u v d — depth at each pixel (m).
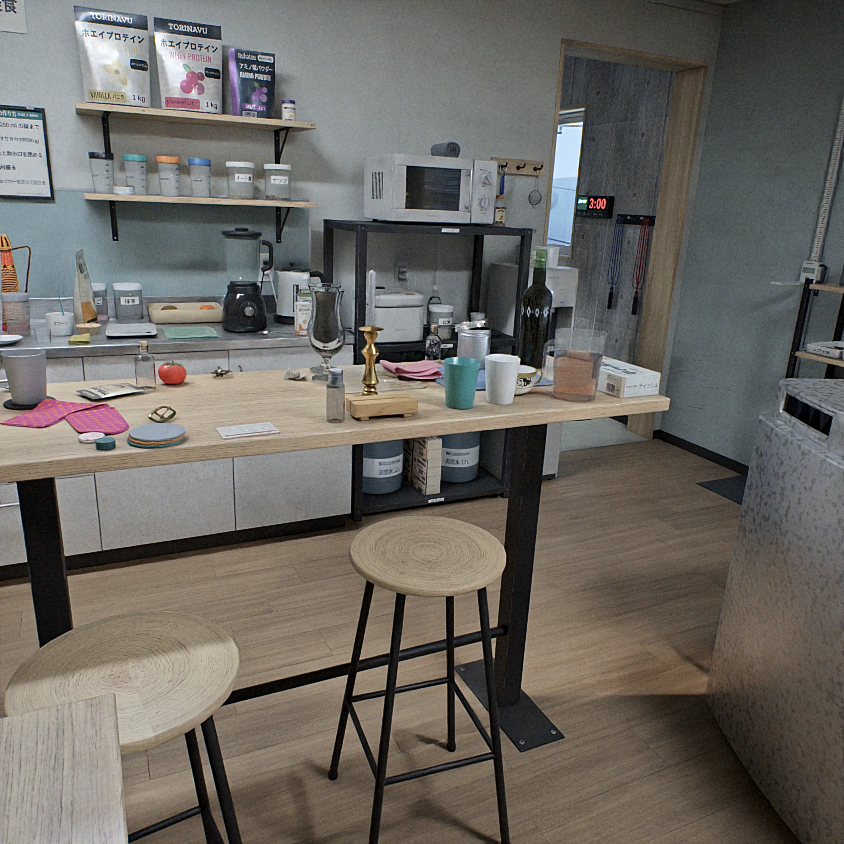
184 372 1.536
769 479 1.694
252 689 1.651
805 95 3.354
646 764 1.818
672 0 3.575
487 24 3.210
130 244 2.855
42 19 2.524
